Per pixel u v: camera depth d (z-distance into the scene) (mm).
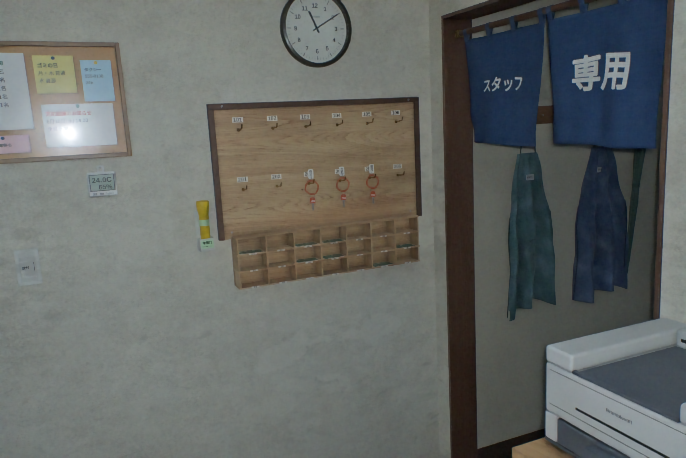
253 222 2264
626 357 1395
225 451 2361
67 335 2067
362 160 2413
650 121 1668
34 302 2011
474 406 2695
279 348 2394
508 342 2874
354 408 2575
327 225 2361
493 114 2239
